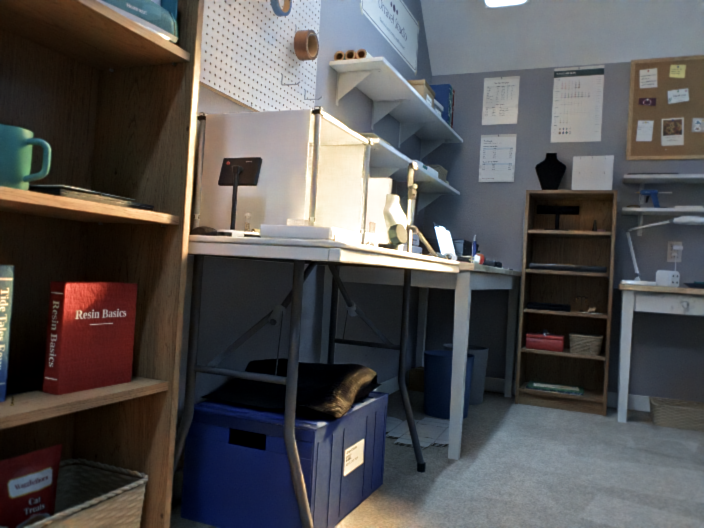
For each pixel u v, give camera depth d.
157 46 1.192
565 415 3.173
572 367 3.537
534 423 2.949
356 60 2.483
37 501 1.167
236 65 1.872
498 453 2.399
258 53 1.984
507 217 3.744
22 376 1.218
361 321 3.012
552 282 3.600
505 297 3.728
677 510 1.892
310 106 2.343
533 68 3.722
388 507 1.774
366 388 1.793
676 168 3.399
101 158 1.356
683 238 3.370
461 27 3.691
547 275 3.612
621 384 3.100
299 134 1.582
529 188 3.701
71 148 1.309
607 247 3.492
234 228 1.511
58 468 1.233
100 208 1.067
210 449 1.587
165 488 1.250
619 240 3.495
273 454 1.515
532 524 1.713
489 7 2.977
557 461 2.338
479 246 3.803
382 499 1.835
